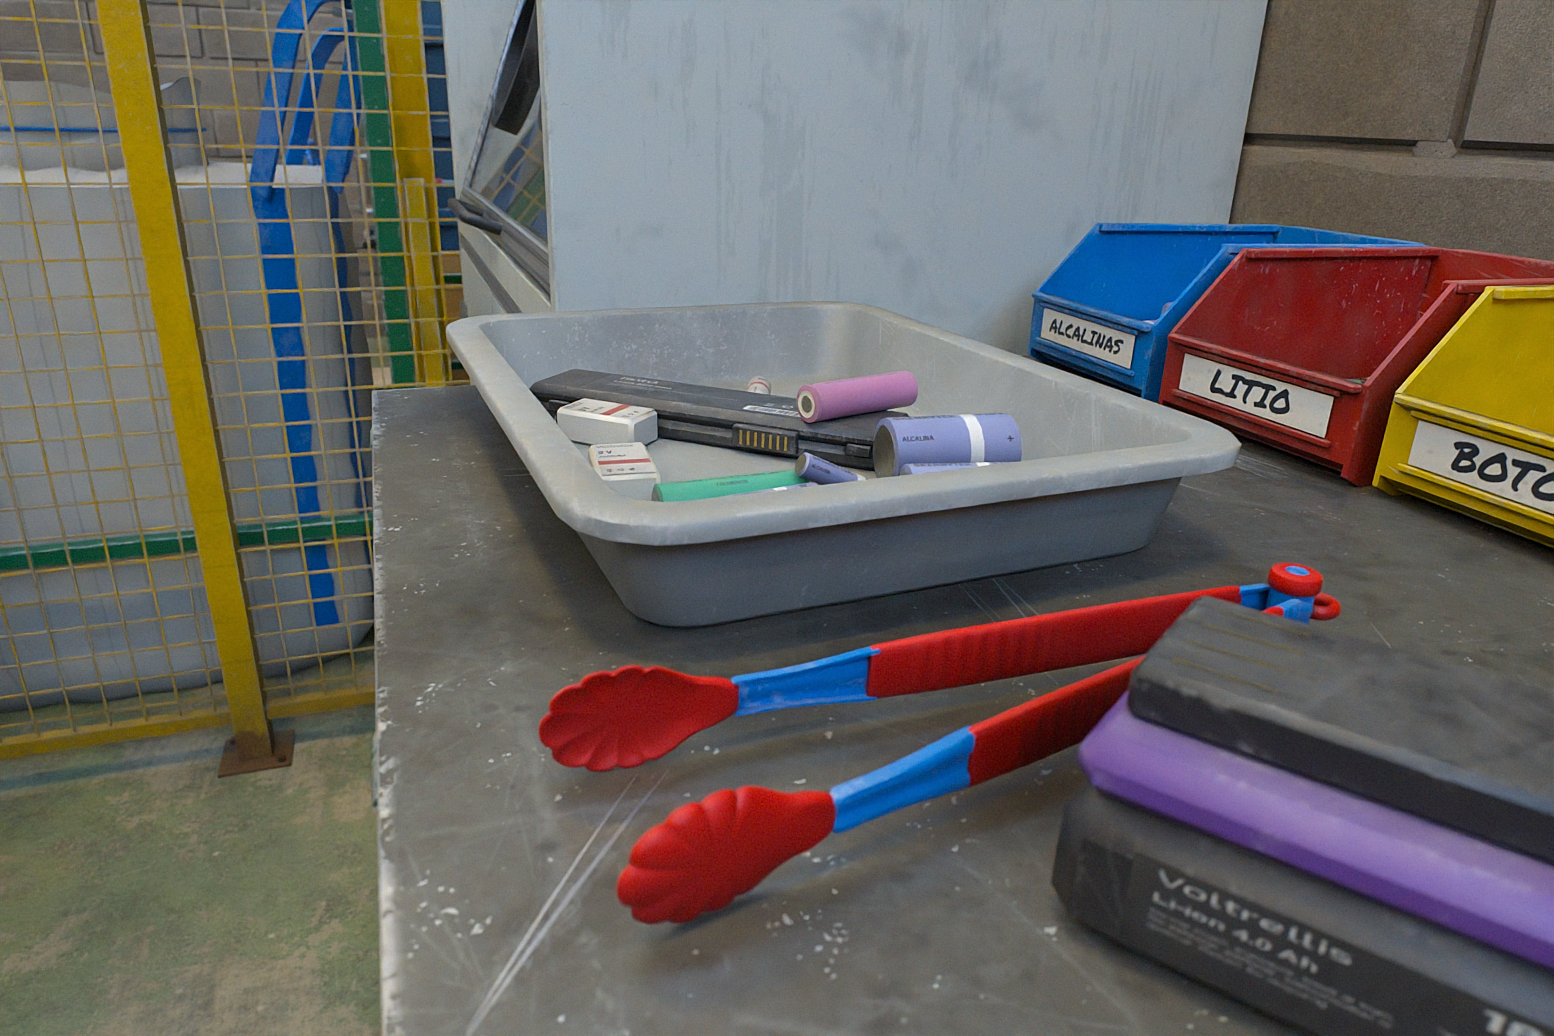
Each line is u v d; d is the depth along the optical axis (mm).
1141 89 790
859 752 273
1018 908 220
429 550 390
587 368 598
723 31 663
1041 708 254
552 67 634
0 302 1537
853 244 749
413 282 2087
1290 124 804
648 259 698
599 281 692
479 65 1394
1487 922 160
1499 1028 162
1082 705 263
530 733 277
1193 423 411
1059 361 728
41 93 1655
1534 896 159
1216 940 189
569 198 665
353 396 1884
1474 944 167
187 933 1321
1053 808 253
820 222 734
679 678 259
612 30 639
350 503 1922
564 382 546
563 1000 193
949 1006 195
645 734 263
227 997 1228
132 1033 1173
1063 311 693
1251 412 541
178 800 1575
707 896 210
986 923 215
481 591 358
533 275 781
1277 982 184
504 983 196
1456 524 455
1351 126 754
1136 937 200
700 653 321
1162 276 756
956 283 792
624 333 603
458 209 1005
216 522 1522
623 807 248
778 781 260
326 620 1916
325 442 1834
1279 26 804
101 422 1645
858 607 356
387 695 292
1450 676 199
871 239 753
